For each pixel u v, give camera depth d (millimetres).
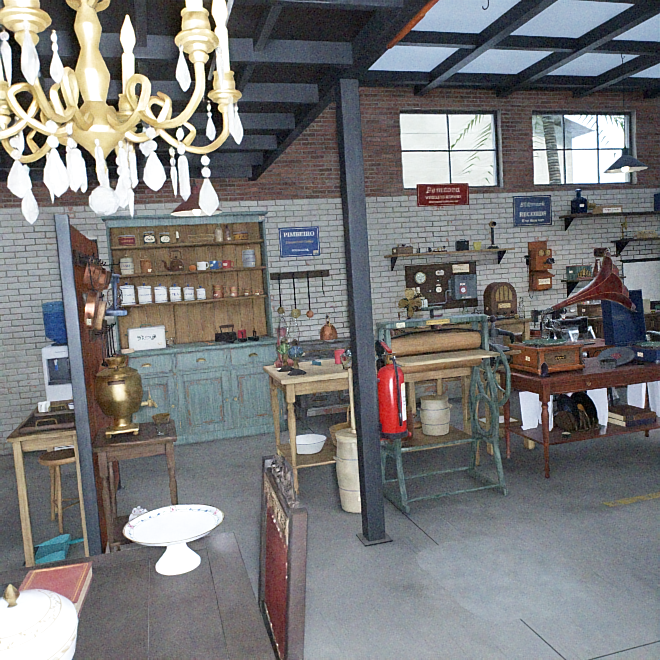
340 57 2907
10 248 5619
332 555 3232
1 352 5659
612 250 7376
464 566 3019
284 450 4539
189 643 1225
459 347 3967
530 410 4518
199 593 1421
